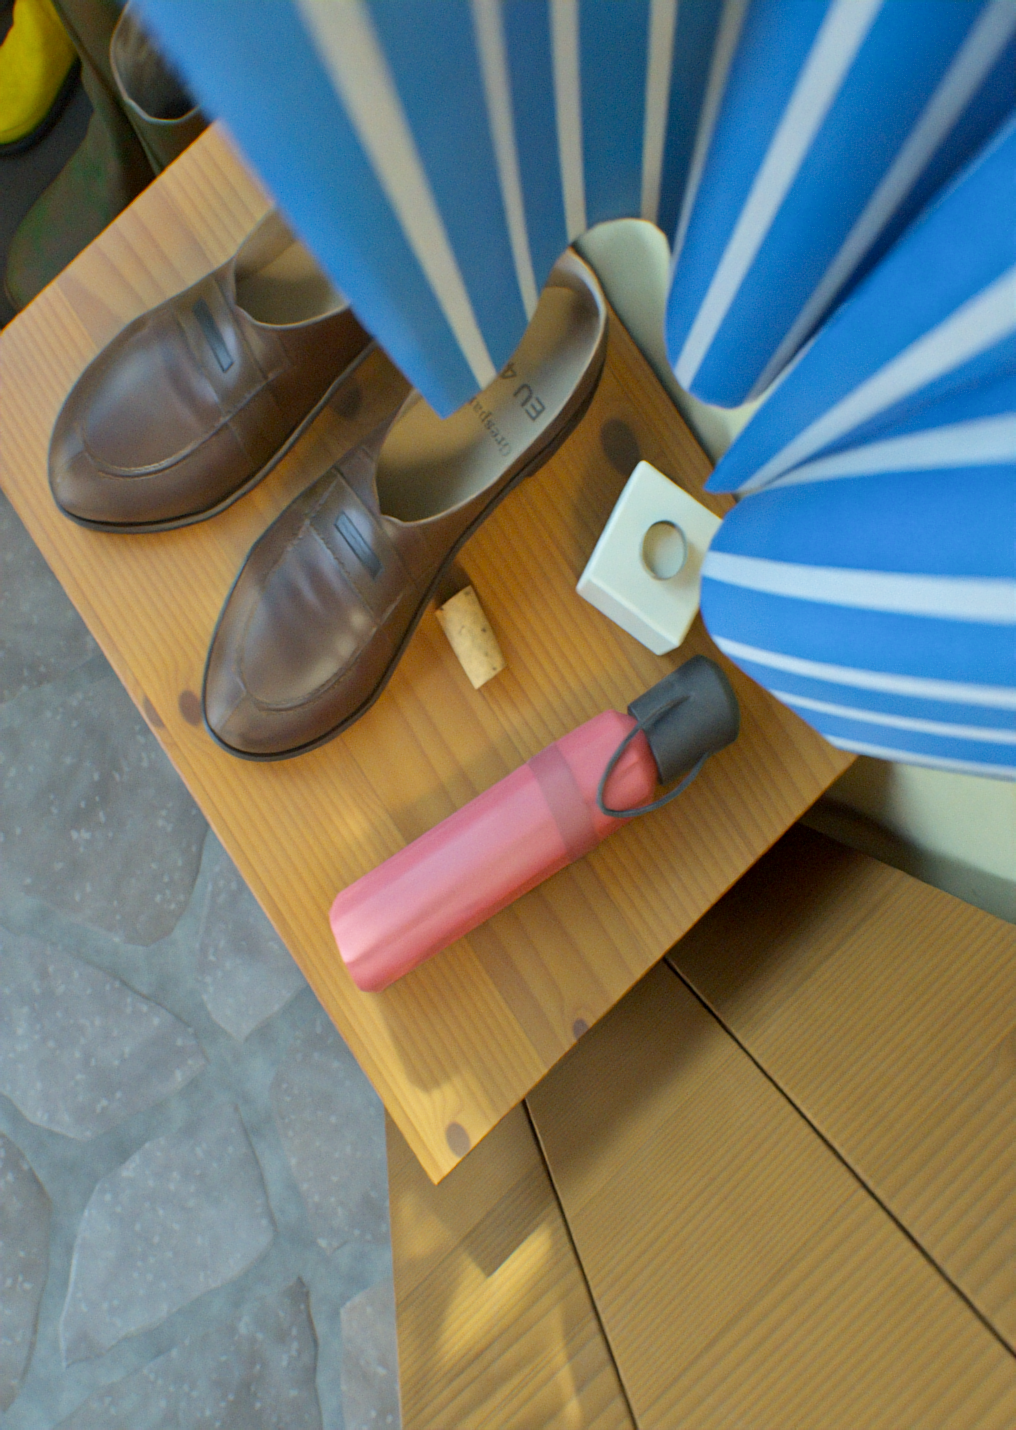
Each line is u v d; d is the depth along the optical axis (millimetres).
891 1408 404
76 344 644
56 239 1070
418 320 320
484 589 641
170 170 647
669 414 645
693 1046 697
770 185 291
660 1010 765
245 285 627
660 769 597
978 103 257
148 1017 1110
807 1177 529
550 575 642
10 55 1085
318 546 589
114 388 602
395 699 639
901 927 625
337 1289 1105
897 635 302
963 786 592
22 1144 1107
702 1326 507
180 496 615
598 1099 737
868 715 386
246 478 632
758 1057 635
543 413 615
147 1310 1102
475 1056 634
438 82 204
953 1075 507
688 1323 516
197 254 646
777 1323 475
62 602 1121
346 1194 1106
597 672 640
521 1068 633
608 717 604
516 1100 633
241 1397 1100
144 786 1116
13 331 644
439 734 639
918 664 302
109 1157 1107
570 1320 583
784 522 363
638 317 631
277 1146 1109
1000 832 582
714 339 389
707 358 406
